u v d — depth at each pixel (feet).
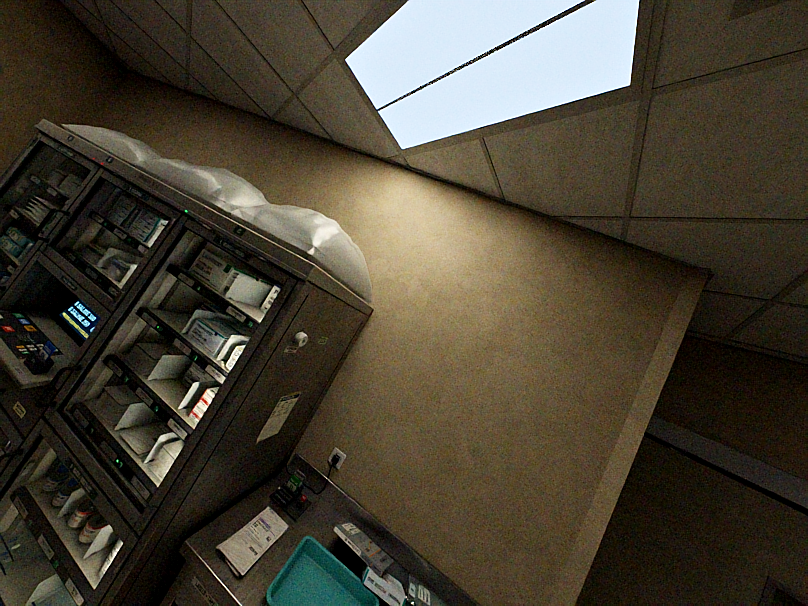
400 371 4.576
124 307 3.003
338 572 3.127
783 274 3.412
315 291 2.828
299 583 2.869
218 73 6.030
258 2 3.787
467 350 4.435
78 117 8.140
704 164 2.770
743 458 4.472
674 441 5.025
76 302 3.854
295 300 2.583
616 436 3.746
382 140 5.159
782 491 4.123
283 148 6.431
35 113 7.354
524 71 2.851
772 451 4.546
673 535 4.644
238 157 6.674
